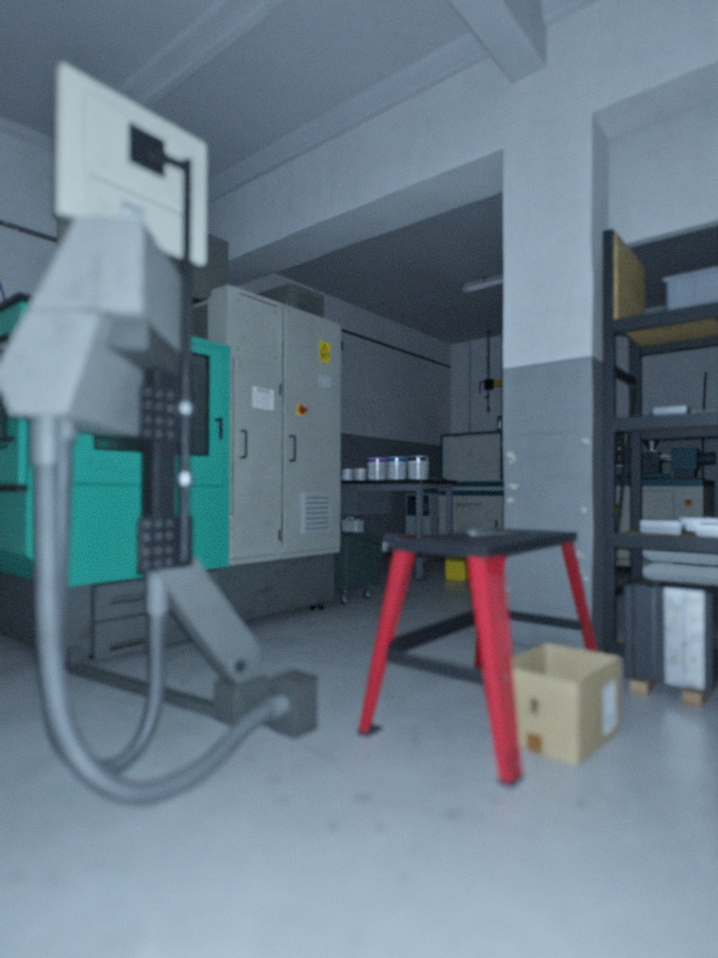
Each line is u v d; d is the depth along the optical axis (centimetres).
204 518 277.2
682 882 108.4
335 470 354.4
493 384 642.5
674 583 218.1
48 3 266.1
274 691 174.9
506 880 108.8
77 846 118.6
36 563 130.5
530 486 273.6
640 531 249.1
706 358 590.2
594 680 162.3
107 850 117.4
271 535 312.6
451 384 781.4
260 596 311.2
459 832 124.0
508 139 283.1
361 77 318.9
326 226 371.6
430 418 740.6
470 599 391.5
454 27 284.4
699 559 364.5
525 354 276.1
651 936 95.2
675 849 118.4
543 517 269.4
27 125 356.8
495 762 156.1
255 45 294.0
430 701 201.2
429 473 737.9
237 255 416.9
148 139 154.4
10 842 119.9
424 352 730.3
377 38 290.7
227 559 287.8
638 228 289.8
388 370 668.8
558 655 191.4
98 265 130.3
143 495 160.8
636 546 239.2
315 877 109.4
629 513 516.3
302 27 282.8
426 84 309.5
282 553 322.5
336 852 117.0
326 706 196.2
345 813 131.1
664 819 129.2
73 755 127.0
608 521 246.1
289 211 382.5
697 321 241.9
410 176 320.3
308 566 340.6
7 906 101.5
